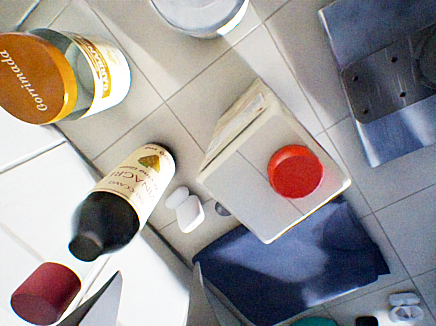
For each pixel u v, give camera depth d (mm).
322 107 311
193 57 301
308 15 273
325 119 317
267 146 144
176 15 235
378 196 354
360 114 287
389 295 428
